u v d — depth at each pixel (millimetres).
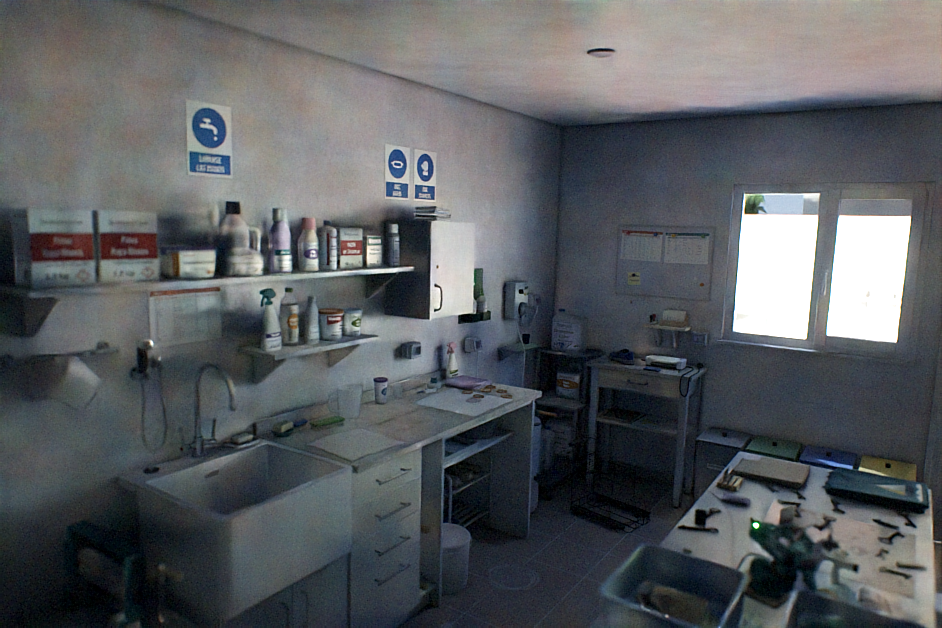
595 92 3731
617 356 4722
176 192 2507
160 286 2236
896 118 3861
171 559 2269
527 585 3435
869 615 1653
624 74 3273
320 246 2976
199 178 2581
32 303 2077
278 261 2735
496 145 4309
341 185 3207
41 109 2103
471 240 3638
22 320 2116
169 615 2224
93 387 2192
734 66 3055
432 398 3598
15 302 2095
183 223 2543
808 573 1790
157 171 2438
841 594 1850
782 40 2619
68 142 2178
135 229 2229
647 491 4701
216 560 2119
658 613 1612
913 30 2446
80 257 2085
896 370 3981
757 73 3179
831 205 4102
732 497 2575
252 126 2757
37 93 2089
